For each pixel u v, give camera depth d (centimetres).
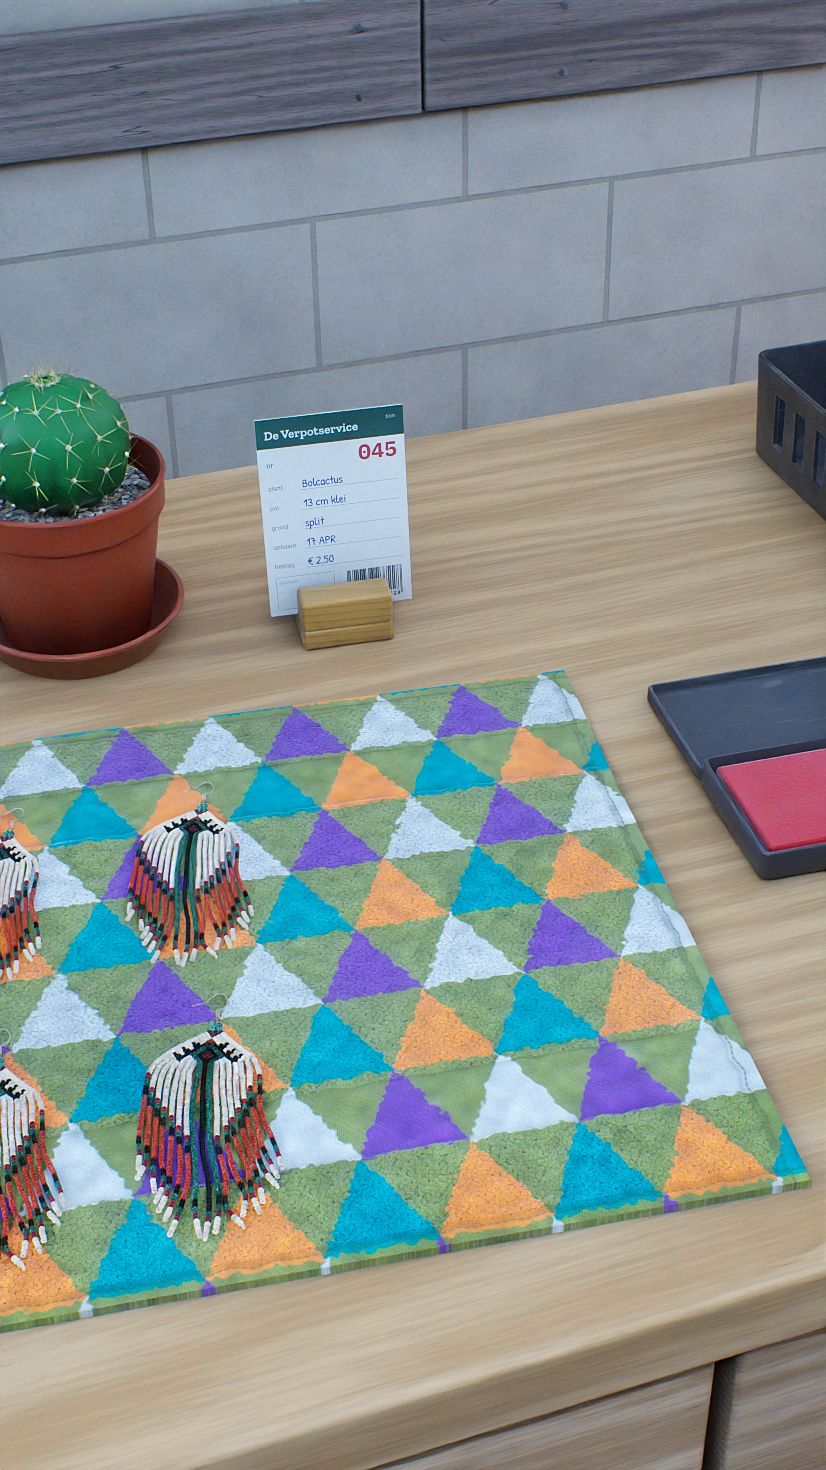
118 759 89.5
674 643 97.6
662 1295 65.0
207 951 78.5
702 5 233.7
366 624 97.3
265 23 217.8
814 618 99.3
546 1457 68.7
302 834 84.8
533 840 84.2
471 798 86.7
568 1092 72.0
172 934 79.5
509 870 82.6
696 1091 72.0
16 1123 70.9
